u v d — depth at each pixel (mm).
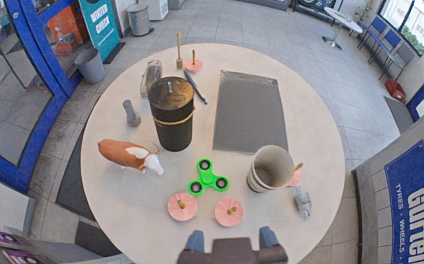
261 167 329
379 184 759
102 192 288
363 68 2065
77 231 768
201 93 418
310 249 248
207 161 332
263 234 163
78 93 1377
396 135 1368
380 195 723
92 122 370
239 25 2190
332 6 2707
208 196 305
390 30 1771
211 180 309
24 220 647
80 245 723
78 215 841
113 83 442
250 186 301
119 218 267
